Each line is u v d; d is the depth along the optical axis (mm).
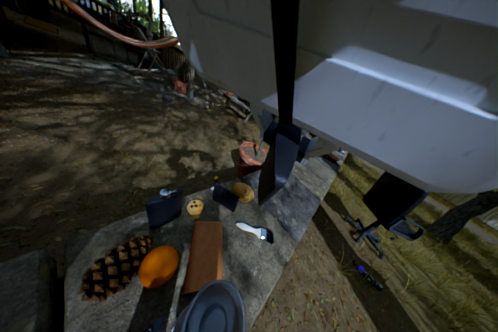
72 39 3446
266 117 123
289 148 105
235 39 70
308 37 54
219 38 75
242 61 76
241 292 356
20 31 2522
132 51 5261
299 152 118
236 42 71
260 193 171
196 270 334
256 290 373
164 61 4617
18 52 2018
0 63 1679
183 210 461
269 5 54
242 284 370
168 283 312
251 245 467
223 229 469
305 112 77
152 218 355
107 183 1115
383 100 53
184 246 382
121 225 359
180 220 432
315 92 66
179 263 348
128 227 362
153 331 190
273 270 433
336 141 79
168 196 349
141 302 275
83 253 293
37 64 1986
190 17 75
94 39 4308
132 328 248
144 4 8172
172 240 381
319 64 57
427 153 57
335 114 68
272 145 120
